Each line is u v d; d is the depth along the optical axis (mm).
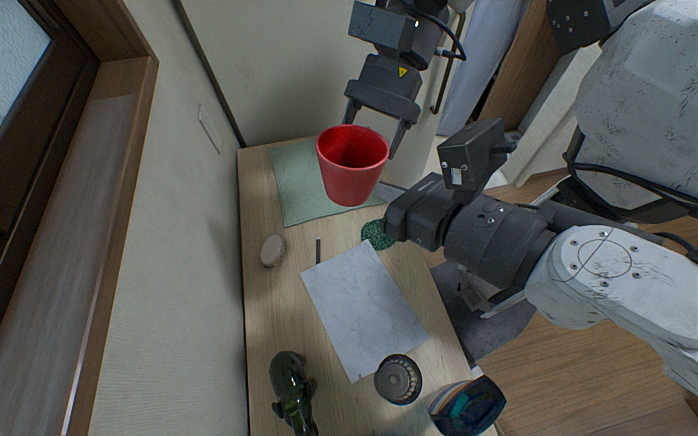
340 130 433
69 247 297
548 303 267
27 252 296
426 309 683
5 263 274
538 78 1815
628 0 379
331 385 603
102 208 322
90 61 456
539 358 1364
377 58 392
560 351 1379
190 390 409
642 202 434
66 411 222
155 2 588
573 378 1319
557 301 250
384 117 1117
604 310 206
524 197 1856
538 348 1387
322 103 997
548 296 254
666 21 321
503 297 862
